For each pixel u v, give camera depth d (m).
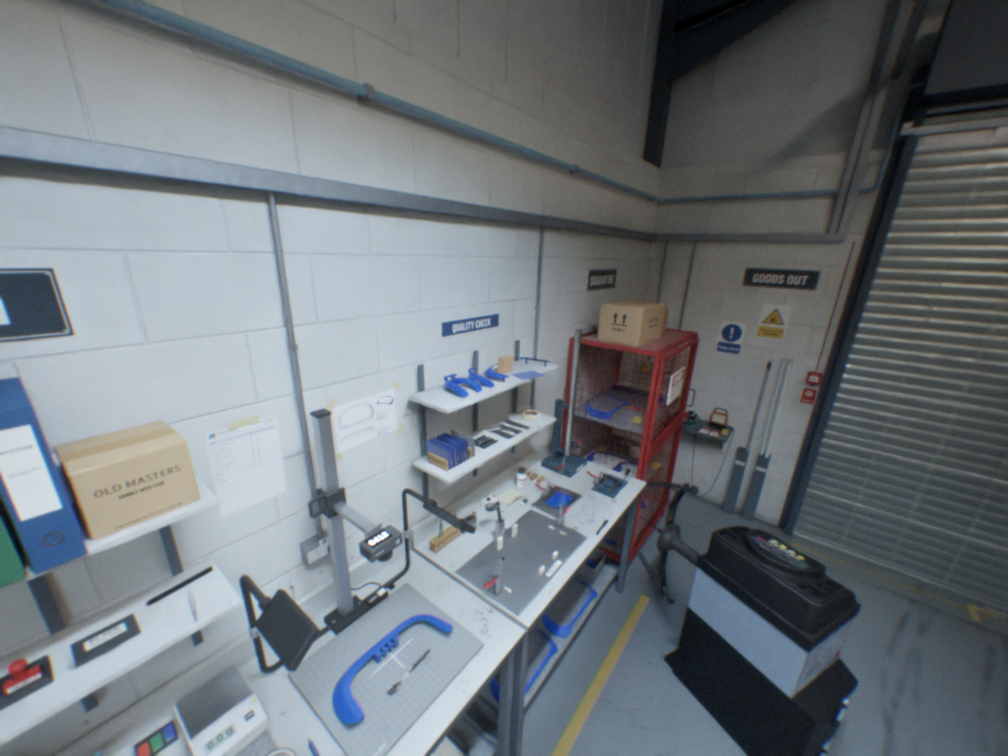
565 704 2.103
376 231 1.442
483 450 1.916
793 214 2.997
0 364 0.830
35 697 0.828
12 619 0.927
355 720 1.165
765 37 2.950
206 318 1.095
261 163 1.116
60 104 0.817
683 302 3.619
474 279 1.904
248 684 1.252
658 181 3.462
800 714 1.657
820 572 1.698
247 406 1.228
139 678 1.160
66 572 0.983
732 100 3.155
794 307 3.126
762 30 2.951
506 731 1.669
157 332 1.019
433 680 1.311
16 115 0.778
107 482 0.815
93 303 0.917
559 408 2.604
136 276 0.965
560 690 2.170
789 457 3.388
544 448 2.774
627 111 2.987
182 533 1.165
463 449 1.765
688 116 3.362
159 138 0.943
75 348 0.911
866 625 2.616
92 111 0.853
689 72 3.286
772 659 1.740
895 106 2.637
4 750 0.965
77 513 0.902
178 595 1.078
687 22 3.021
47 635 0.981
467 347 1.972
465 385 1.843
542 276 2.359
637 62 2.942
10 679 0.840
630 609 2.681
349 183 1.326
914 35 2.041
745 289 3.299
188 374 1.091
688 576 2.974
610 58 2.640
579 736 1.965
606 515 2.201
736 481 3.603
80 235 0.878
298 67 1.095
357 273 1.420
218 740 1.119
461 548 1.924
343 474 1.561
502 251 2.021
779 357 3.264
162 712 1.188
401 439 1.761
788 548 1.861
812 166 2.869
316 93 1.187
